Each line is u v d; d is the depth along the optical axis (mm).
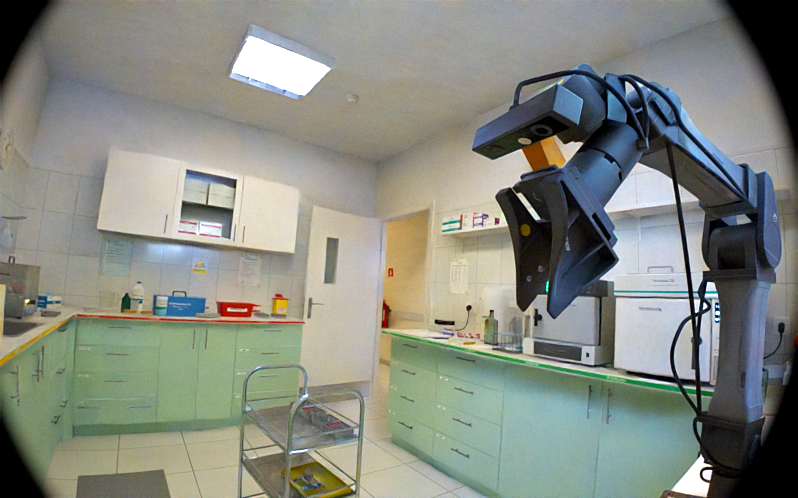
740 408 386
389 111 3263
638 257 2035
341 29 2225
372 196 4528
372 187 4536
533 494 1802
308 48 2404
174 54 2495
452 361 2401
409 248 5983
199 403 2775
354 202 4372
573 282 326
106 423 2383
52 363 1847
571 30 2053
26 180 2557
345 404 3845
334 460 2513
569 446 1692
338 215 3989
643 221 2031
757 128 1558
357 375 4029
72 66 2562
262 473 1498
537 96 300
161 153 3202
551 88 283
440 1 1942
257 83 2788
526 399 1926
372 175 4546
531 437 1868
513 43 2238
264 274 3699
